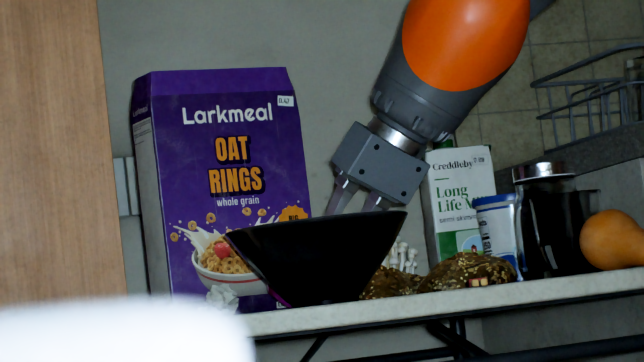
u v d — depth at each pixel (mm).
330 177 2429
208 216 1896
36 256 1676
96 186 1703
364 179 1792
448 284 1851
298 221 1611
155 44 2377
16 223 1674
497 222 1992
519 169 1900
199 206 1893
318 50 2448
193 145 1900
